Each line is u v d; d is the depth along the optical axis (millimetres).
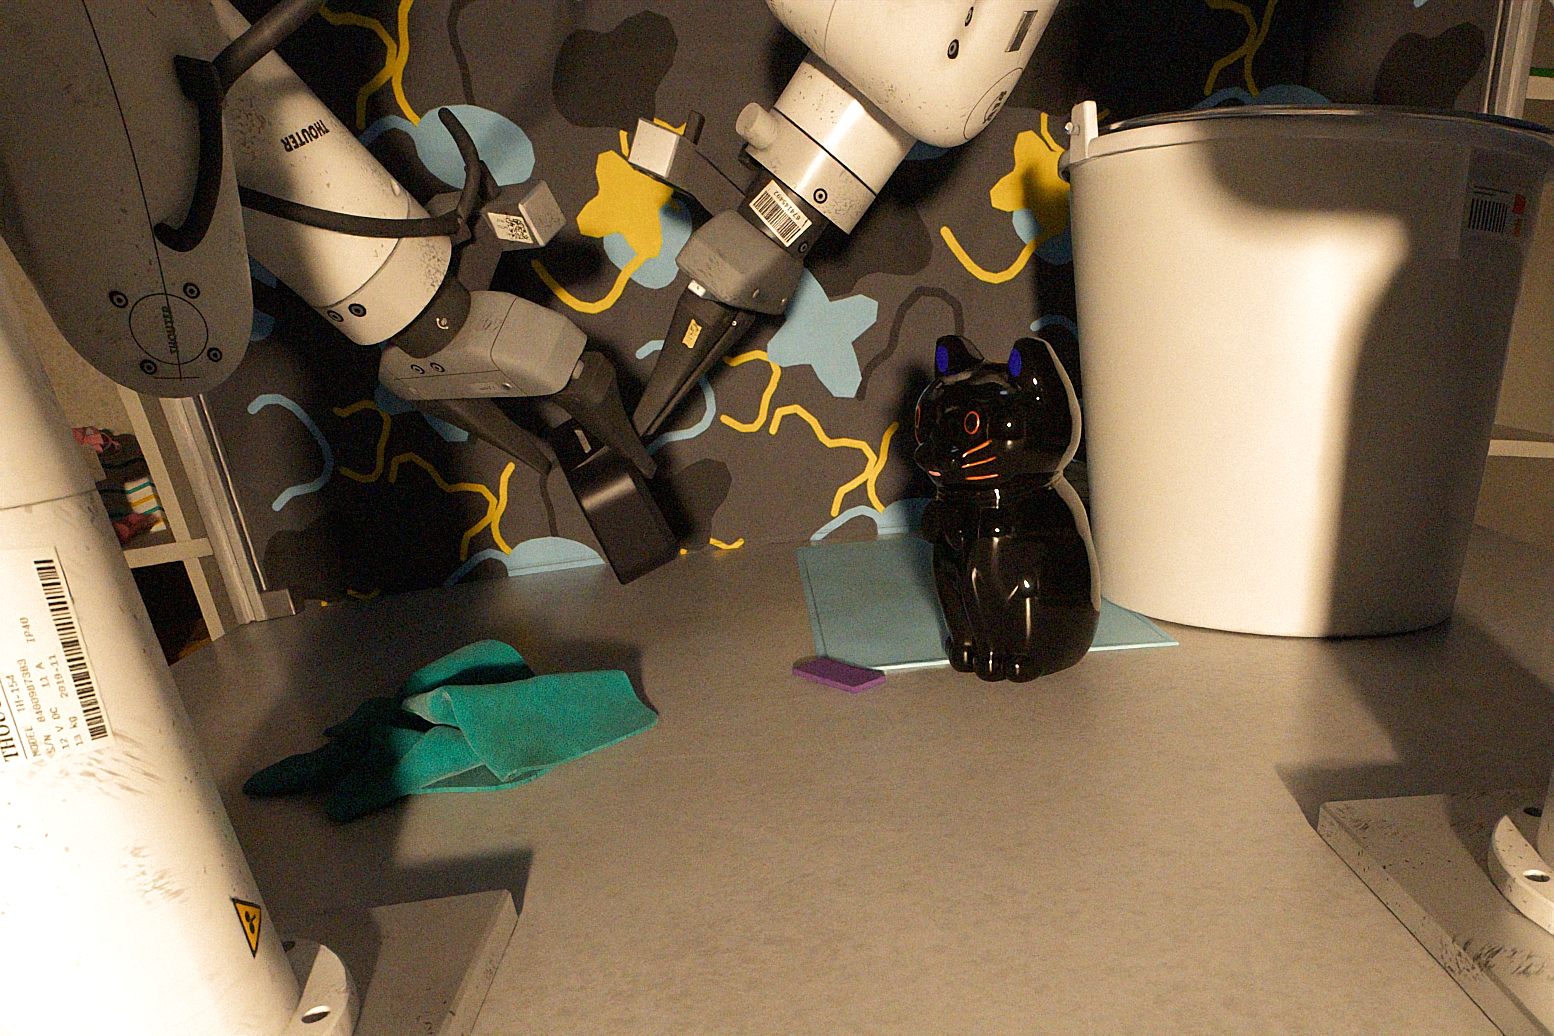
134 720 224
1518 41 795
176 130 335
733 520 966
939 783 465
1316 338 532
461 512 915
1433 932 332
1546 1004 289
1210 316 544
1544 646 641
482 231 499
